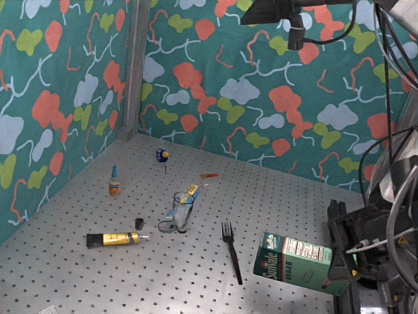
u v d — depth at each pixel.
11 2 0.517
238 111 1.067
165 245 0.755
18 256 0.649
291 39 0.636
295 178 1.100
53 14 0.634
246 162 1.138
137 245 0.740
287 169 1.113
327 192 1.057
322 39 0.910
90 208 0.816
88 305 0.588
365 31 0.871
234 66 1.007
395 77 0.901
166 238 0.774
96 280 0.639
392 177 0.482
